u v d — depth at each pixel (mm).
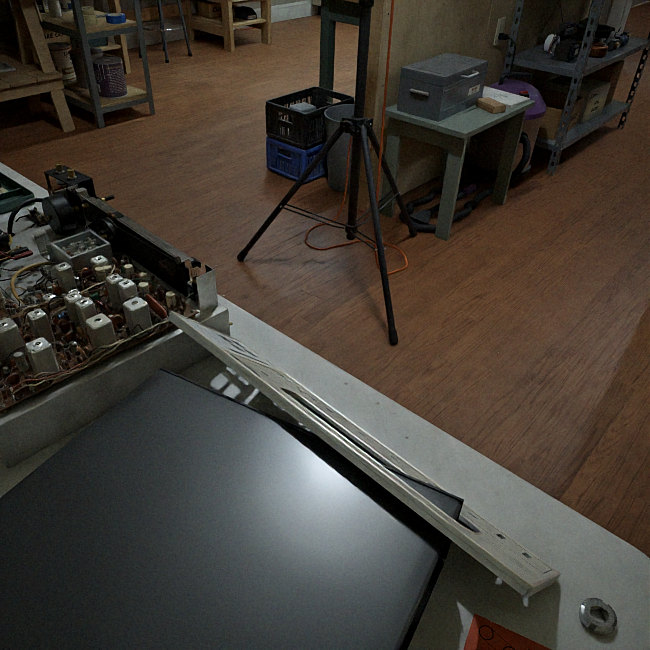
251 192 2753
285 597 390
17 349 572
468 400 1706
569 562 501
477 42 2689
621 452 1568
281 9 5797
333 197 2736
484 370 1811
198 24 4939
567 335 1963
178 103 3744
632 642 450
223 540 421
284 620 377
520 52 2976
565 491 1463
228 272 2205
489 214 2647
